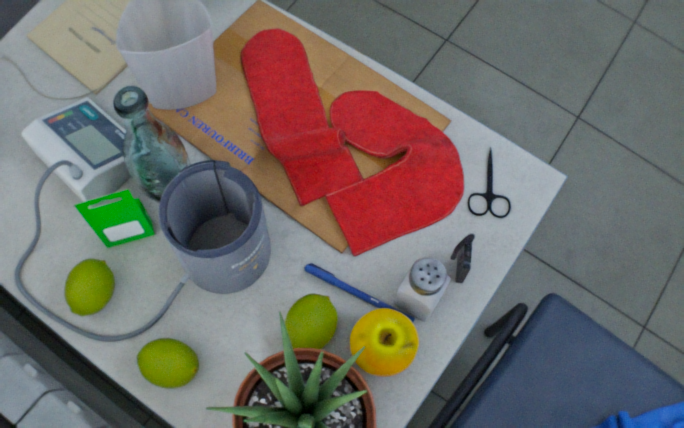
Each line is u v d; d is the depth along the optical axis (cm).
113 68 101.6
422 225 92.5
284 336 69.1
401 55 191.0
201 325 88.1
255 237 79.7
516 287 167.1
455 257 84.9
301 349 74.5
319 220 92.8
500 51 191.9
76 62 102.1
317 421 69.6
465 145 97.5
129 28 88.7
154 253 91.5
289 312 83.9
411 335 80.6
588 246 170.9
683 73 190.6
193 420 83.6
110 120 95.8
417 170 94.4
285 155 92.9
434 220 92.7
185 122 98.1
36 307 88.1
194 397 84.7
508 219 93.5
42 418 87.7
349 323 88.3
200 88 95.6
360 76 101.0
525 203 94.3
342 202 92.6
